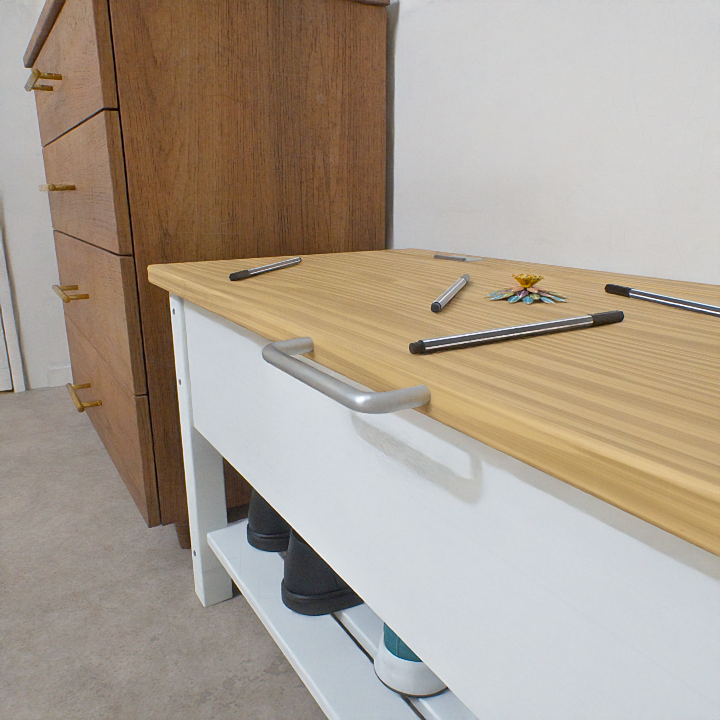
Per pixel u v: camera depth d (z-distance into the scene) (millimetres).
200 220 847
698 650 221
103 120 766
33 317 1757
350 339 363
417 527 368
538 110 733
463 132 847
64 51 940
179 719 665
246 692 701
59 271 1441
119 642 780
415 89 921
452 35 838
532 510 283
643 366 303
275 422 538
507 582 305
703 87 568
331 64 897
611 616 253
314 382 311
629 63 627
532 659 298
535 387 272
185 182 826
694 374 290
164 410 879
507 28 755
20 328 1746
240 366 595
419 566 372
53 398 1712
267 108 862
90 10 739
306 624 646
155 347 853
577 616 269
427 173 925
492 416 256
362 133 948
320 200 936
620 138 647
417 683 547
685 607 223
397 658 551
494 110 792
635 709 249
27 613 835
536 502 280
